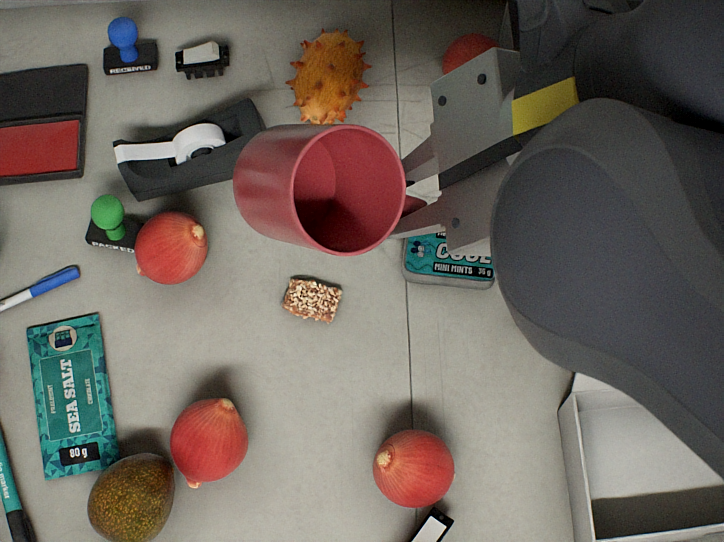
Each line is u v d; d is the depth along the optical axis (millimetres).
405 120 1077
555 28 478
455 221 555
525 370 963
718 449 303
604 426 936
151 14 1133
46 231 1017
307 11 1136
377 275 1002
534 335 367
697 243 310
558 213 341
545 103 471
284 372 959
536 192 350
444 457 865
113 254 1007
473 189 544
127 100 1084
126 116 1075
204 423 862
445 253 990
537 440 934
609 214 328
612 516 900
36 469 915
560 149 348
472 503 909
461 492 914
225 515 902
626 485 913
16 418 935
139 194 1013
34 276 996
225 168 1015
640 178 326
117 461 871
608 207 329
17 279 994
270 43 1117
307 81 1018
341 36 1043
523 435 936
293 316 983
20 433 929
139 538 835
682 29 399
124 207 1029
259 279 998
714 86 393
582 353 346
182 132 997
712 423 304
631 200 325
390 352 969
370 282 999
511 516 904
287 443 931
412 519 903
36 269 999
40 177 1030
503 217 366
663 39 408
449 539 895
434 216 600
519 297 362
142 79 1095
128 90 1089
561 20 477
